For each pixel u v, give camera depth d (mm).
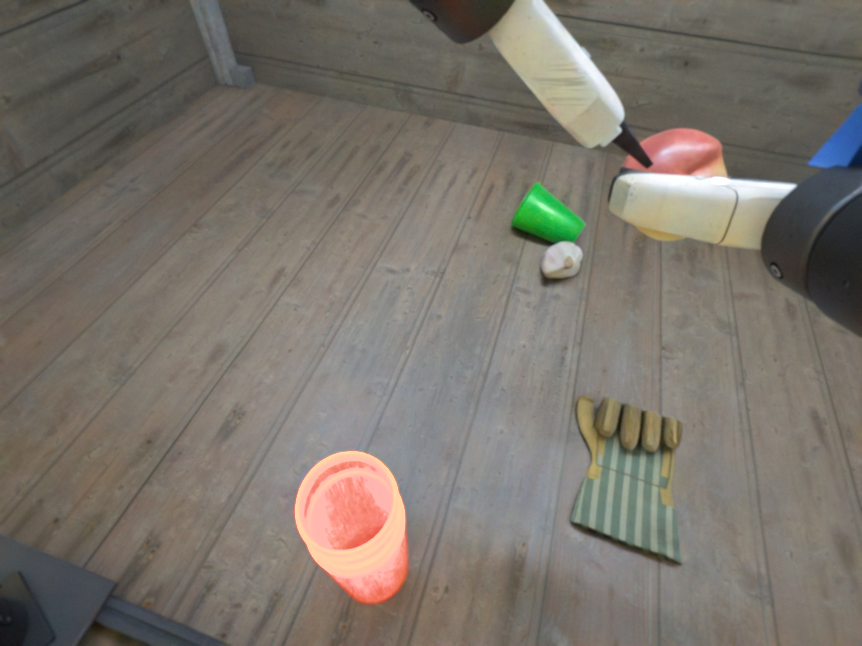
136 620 400
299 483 495
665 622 428
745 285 710
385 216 782
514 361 605
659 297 687
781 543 475
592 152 934
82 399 547
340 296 665
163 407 545
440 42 874
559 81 184
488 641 413
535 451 527
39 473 491
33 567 414
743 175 889
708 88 796
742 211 188
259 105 1003
